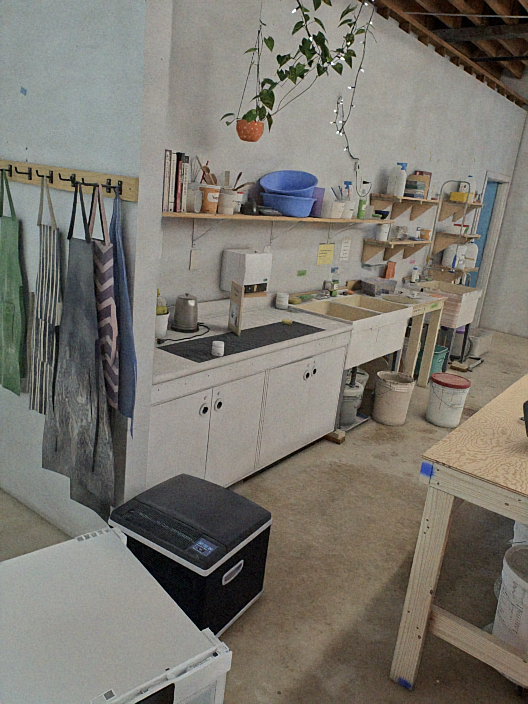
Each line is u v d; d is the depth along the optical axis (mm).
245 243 3780
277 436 3485
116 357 2188
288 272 4270
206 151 3288
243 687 2078
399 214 5329
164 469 2728
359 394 4417
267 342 3218
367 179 4856
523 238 8148
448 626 2050
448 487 1921
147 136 2092
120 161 2153
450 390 4569
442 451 1998
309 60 2805
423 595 2046
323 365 3737
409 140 5289
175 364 2677
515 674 1933
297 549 2889
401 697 2115
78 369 2254
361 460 3929
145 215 2177
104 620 1212
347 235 4831
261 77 3496
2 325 2708
